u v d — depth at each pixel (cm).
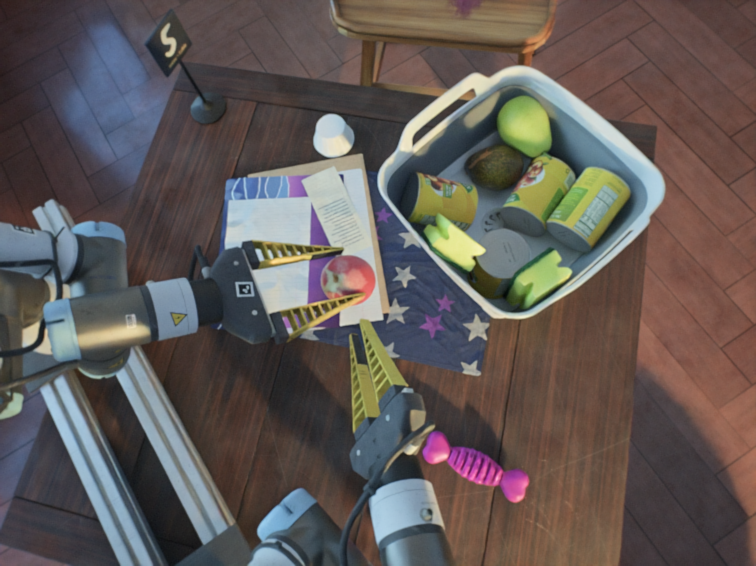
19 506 81.2
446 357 82.2
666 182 167.5
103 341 52.6
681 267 159.0
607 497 74.4
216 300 58.2
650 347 152.8
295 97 99.4
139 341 55.0
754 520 137.4
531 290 68.3
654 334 153.8
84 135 192.8
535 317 83.0
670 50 181.9
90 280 61.2
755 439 143.2
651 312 155.8
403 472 49.5
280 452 80.2
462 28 98.4
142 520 77.7
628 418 77.3
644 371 151.0
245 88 101.0
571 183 81.3
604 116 176.5
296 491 52.7
